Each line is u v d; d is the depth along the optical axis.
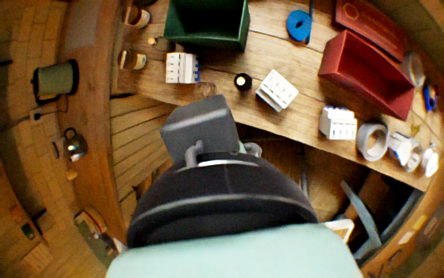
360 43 0.205
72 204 0.892
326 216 1.379
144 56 0.420
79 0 0.380
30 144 0.493
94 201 0.828
